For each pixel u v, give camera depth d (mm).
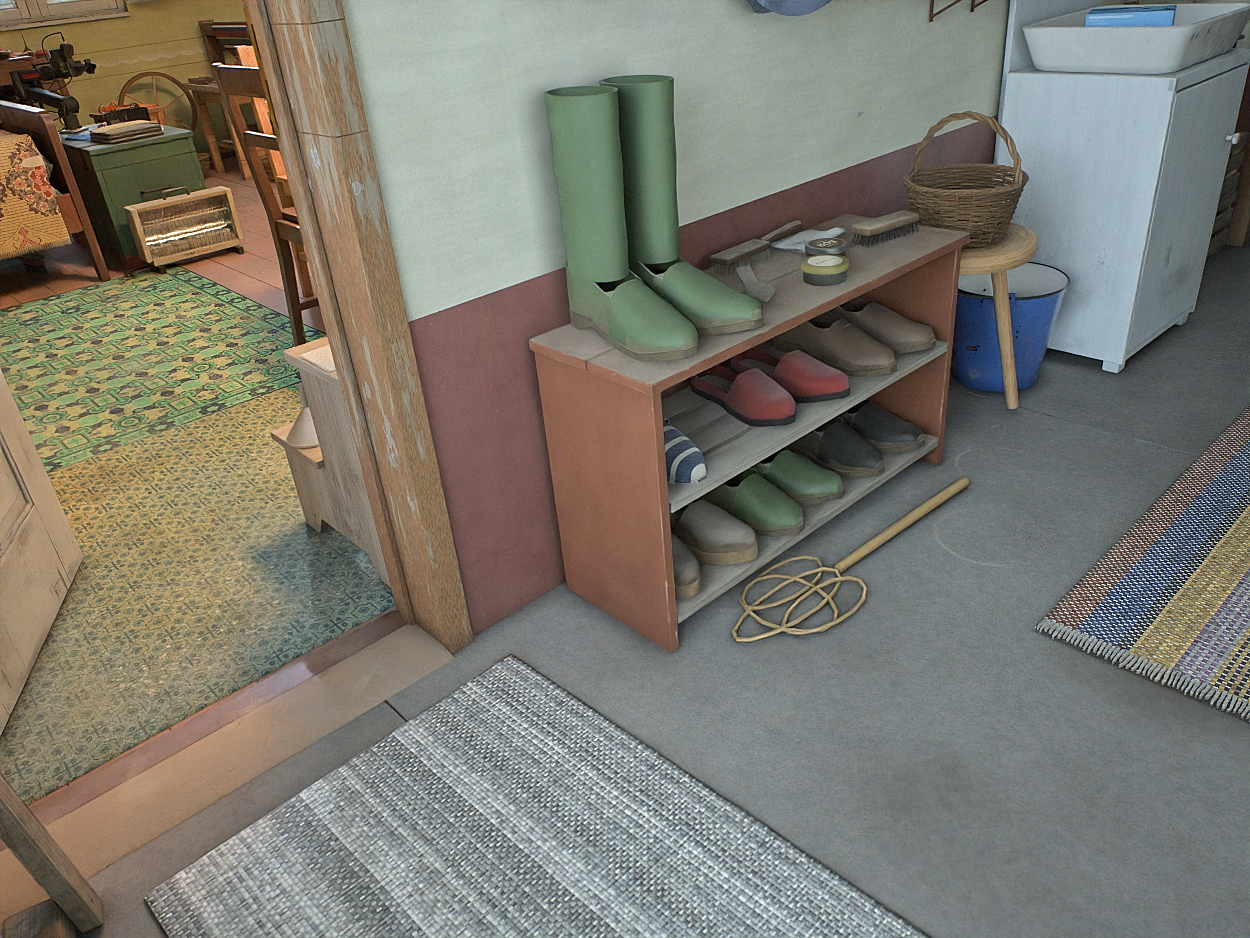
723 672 1566
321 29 1180
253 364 2965
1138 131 2132
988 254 1930
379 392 1449
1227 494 1878
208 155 5777
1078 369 2436
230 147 5721
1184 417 2171
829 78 1885
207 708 1600
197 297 3635
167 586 1923
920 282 1928
